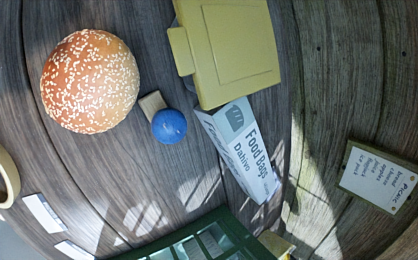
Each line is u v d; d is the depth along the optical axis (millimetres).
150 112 154
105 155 157
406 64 82
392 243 109
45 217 121
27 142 102
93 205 161
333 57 202
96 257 175
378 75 139
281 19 228
